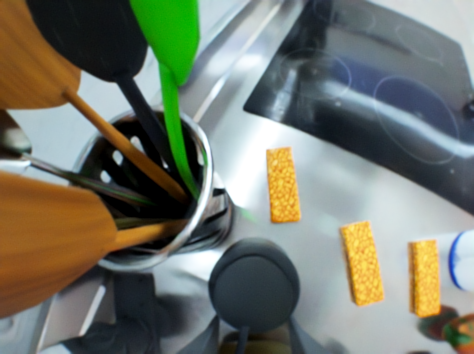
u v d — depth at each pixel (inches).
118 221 5.85
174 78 3.23
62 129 6.66
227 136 13.48
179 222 7.45
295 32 15.77
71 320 9.34
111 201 7.78
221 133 13.63
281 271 5.76
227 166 12.81
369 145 11.61
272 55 15.35
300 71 14.17
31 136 5.55
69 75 4.04
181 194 10.65
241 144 13.14
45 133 6.04
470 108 11.03
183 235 4.75
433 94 11.97
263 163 12.52
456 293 7.89
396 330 8.21
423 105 11.83
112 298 11.22
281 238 11.00
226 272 5.98
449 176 10.01
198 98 13.42
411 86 12.47
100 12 2.89
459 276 7.79
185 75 2.86
